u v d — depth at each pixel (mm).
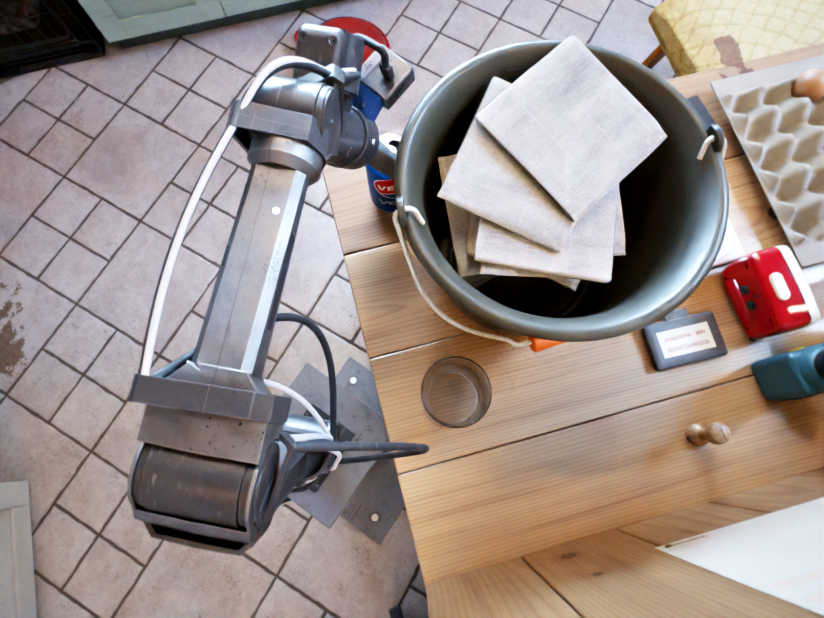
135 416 1543
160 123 1814
